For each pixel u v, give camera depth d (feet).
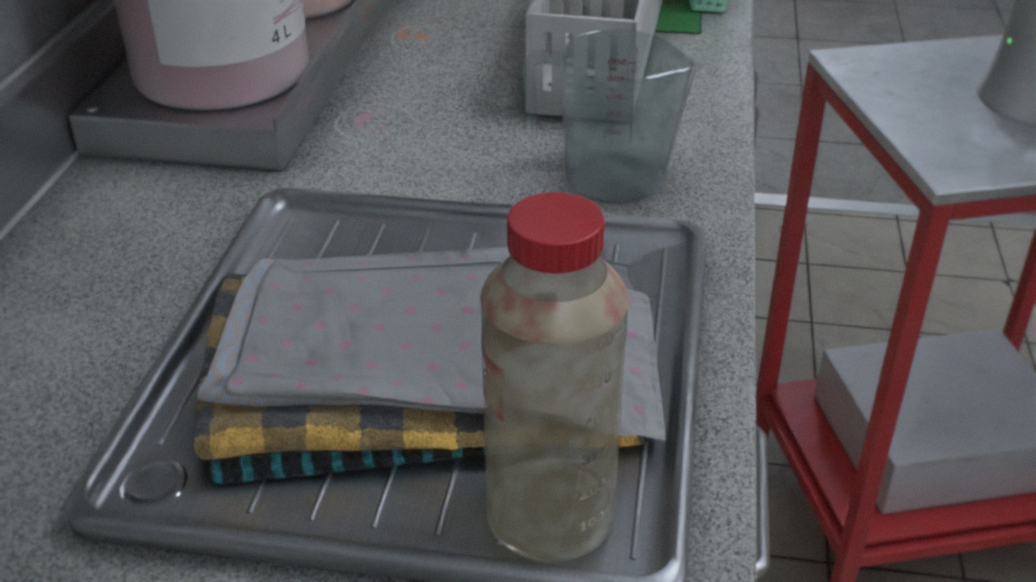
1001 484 5.532
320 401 2.294
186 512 2.216
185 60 3.195
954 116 4.634
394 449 2.300
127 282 2.864
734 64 3.840
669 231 2.958
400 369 2.374
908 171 4.352
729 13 4.178
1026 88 4.551
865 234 8.320
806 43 10.927
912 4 11.663
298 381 2.284
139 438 2.376
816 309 7.610
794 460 5.887
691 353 2.532
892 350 4.646
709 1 4.143
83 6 3.475
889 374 4.696
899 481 5.383
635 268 2.858
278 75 3.339
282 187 3.223
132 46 3.276
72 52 3.302
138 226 3.066
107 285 2.854
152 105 3.338
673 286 2.797
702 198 3.168
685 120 3.528
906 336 4.566
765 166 9.097
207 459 2.264
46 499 2.280
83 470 2.343
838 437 5.919
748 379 2.561
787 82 10.272
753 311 2.765
